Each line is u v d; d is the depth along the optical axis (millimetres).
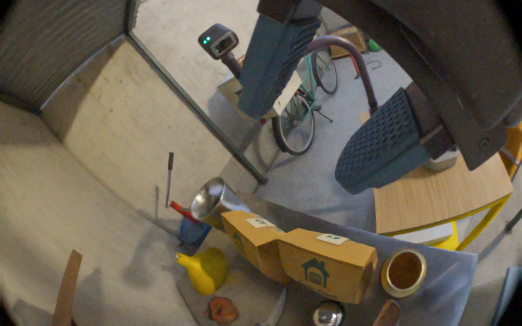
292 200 1686
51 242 241
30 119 467
